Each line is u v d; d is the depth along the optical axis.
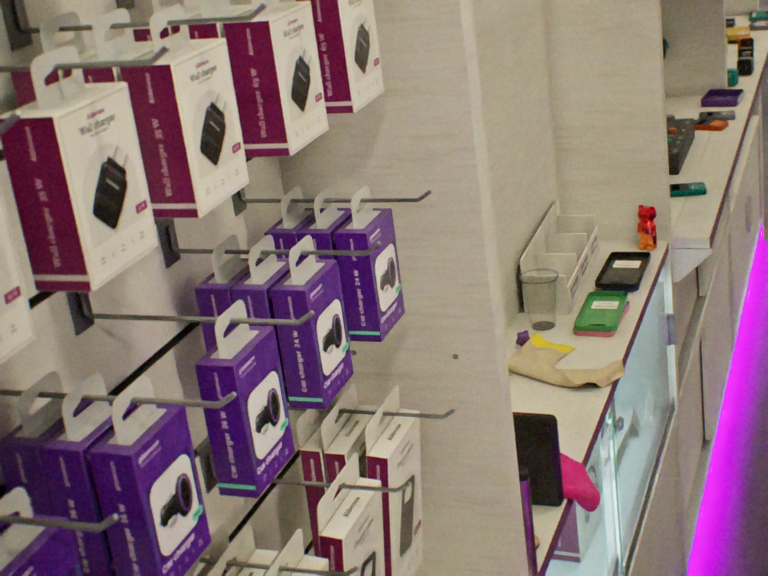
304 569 1.034
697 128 3.277
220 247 1.101
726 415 3.698
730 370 3.967
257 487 0.963
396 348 1.377
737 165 4.218
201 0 1.181
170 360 1.132
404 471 1.298
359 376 1.406
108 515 0.839
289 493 1.370
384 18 1.243
